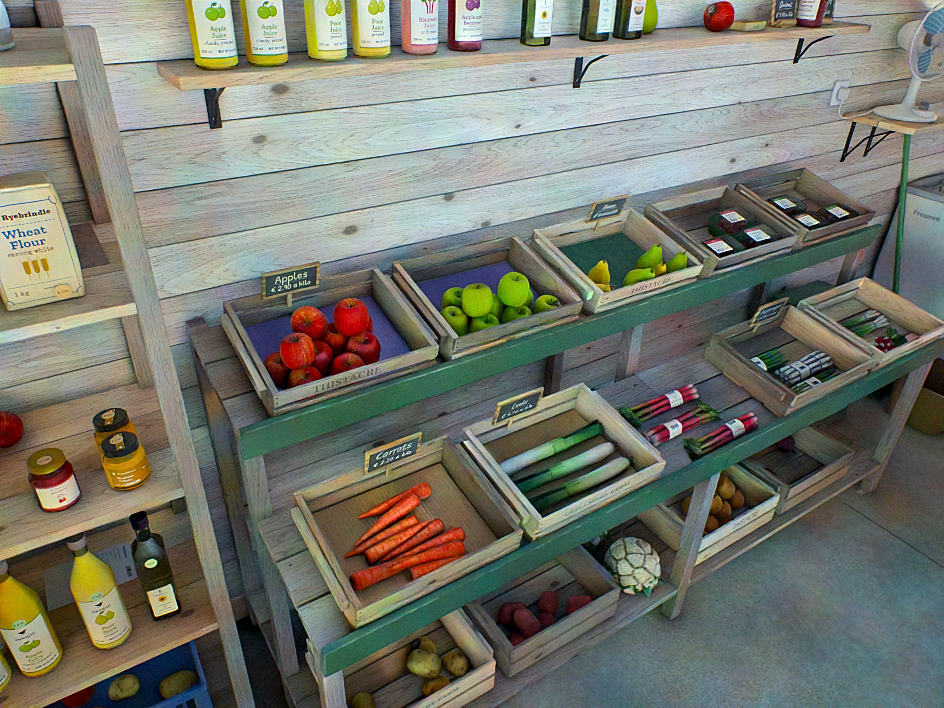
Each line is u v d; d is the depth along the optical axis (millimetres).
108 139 932
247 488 1425
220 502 1839
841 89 2478
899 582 2244
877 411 3051
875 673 1964
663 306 1873
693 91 2099
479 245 1787
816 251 2179
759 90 2265
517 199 1917
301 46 1416
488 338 1565
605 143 2000
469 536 1461
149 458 1322
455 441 2243
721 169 2346
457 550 1397
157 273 1469
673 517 2110
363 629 1251
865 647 2035
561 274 1797
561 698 1876
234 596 2018
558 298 1737
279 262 1612
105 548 1619
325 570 1282
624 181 2116
